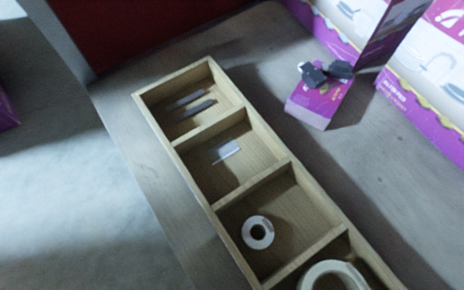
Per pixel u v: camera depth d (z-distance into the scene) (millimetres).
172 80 621
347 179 571
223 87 642
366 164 585
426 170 578
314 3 688
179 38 771
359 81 681
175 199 555
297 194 552
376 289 476
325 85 617
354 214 540
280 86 677
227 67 704
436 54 505
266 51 726
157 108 644
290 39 744
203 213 543
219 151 595
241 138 608
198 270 498
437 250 509
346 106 649
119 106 654
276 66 704
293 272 490
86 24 647
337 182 568
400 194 556
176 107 637
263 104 654
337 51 696
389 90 639
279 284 482
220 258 507
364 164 585
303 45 734
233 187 559
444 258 504
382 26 576
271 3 808
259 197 550
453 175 573
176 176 577
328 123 630
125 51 774
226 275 494
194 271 498
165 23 789
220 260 505
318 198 512
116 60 778
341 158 592
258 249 486
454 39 473
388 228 527
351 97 660
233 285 487
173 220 537
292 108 616
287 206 542
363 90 669
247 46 735
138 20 734
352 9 593
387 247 512
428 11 484
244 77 690
